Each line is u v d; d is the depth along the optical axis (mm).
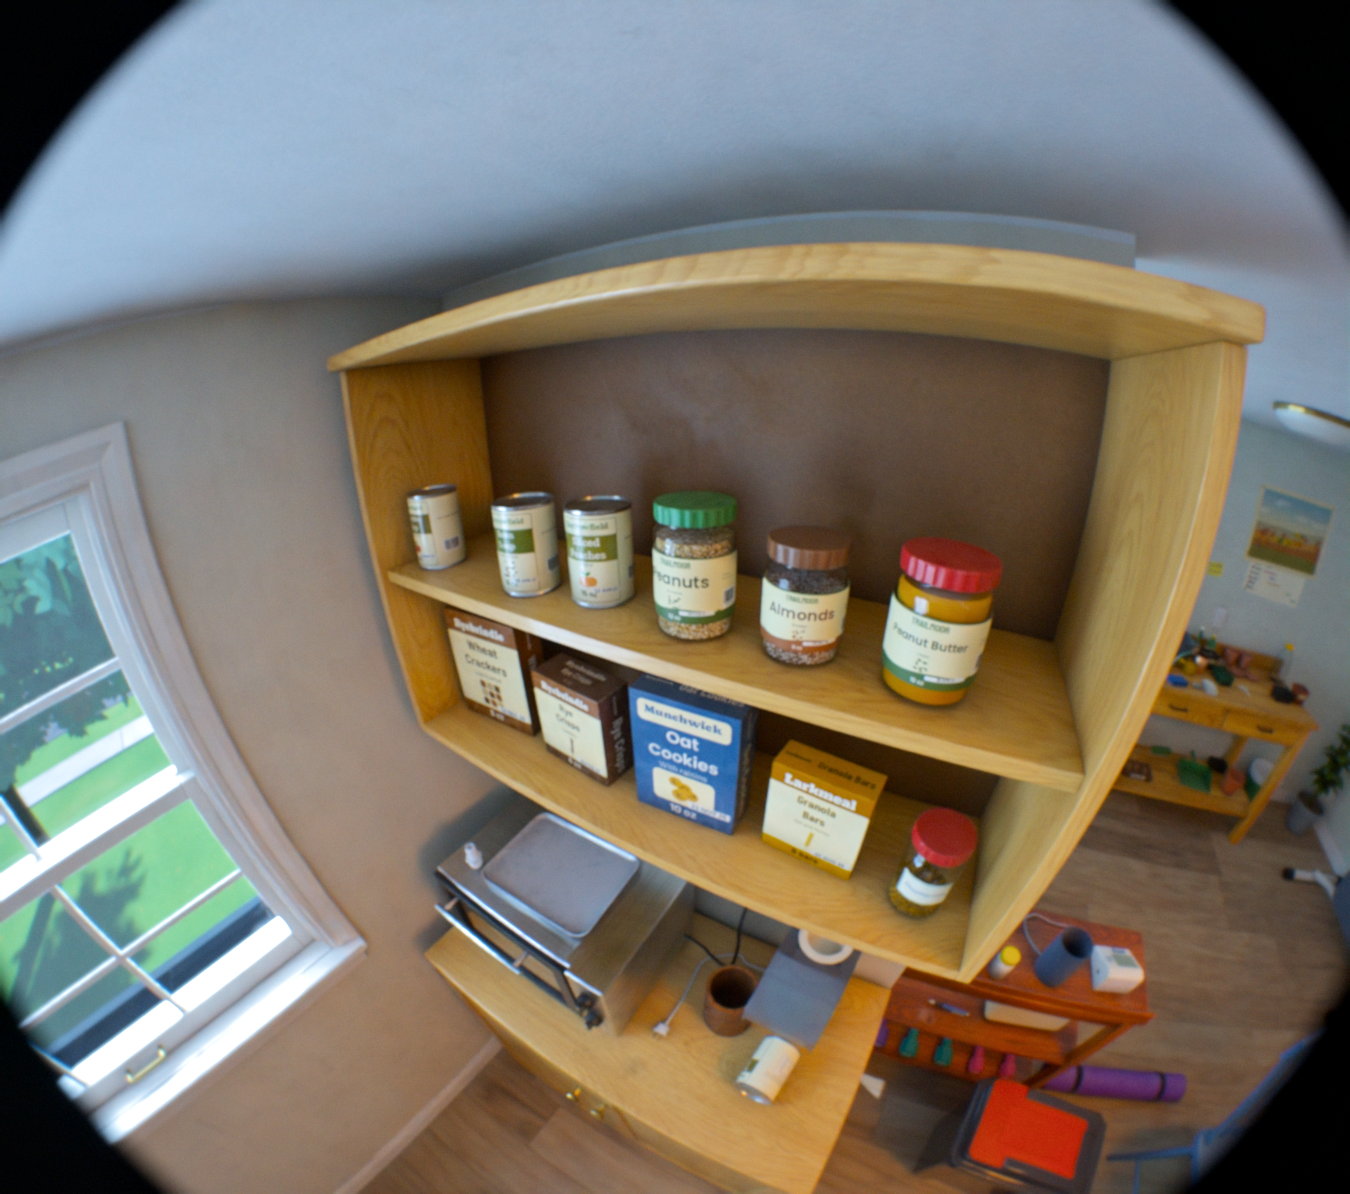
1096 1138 544
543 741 767
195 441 466
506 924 741
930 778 602
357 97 159
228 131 138
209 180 175
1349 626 1204
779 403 531
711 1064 691
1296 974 781
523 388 713
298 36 95
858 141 257
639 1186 882
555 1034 740
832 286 254
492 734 779
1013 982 826
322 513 667
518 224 444
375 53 127
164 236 212
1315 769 1359
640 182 358
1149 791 1826
